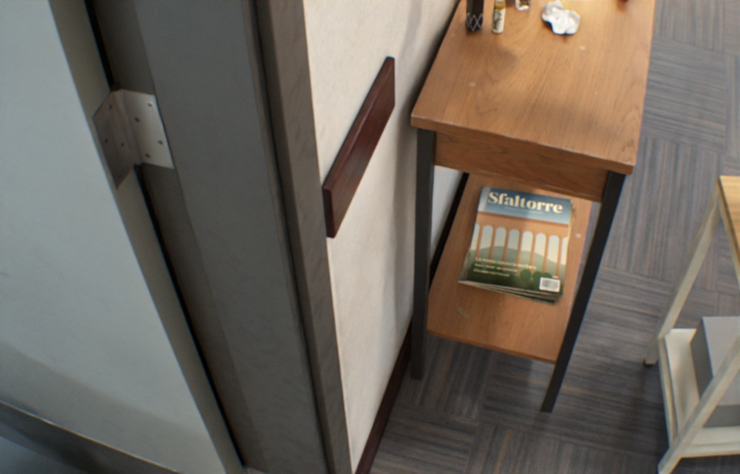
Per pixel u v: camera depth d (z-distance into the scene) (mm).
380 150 1214
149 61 722
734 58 2602
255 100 719
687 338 1749
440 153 1343
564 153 1218
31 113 767
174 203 897
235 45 677
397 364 1784
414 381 1869
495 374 1877
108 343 1110
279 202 838
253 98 718
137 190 877
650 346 1823
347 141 1012
